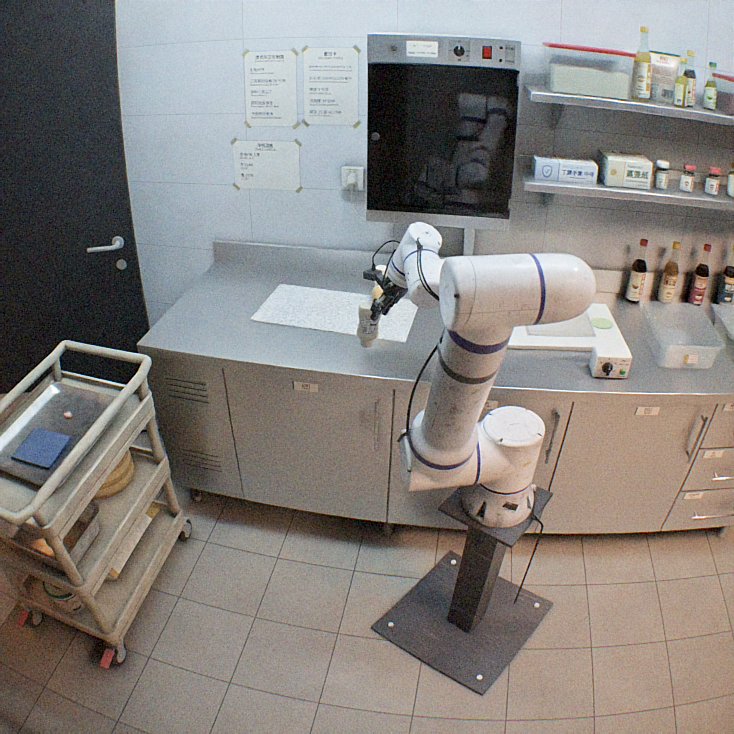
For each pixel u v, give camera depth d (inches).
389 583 73.47
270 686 56.38
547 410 65.93
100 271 89.79
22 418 60.99
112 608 59.27
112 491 65.51
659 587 66.47
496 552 57.12
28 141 78.91
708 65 71.14
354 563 77.16
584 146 80.01
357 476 75.43
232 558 77.12
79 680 52.26
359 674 58.68
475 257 35.78
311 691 55.99
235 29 83.08
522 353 71.52
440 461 47.18
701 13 68.49
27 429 59.92
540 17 74.36
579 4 72.43
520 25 75.39
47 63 75.49
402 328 77.65
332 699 54.90
